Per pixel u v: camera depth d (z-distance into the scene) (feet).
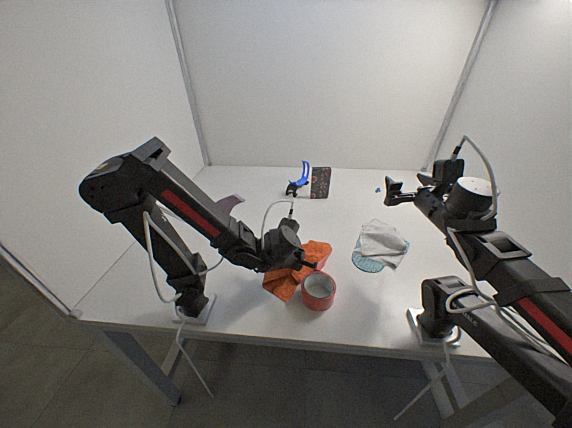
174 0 3.003
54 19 1.705
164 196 1.184
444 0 2.763
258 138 3.996
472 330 1.292
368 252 2.358
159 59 2.913
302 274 2.090
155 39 2.822
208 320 1.833
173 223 2.891
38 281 1.632
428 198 1.543
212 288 2.082
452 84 3.258
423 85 3.299
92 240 2.092
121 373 3.754
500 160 2.547
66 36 1.794
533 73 2.215
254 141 4.035
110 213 1.167
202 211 1.273
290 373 3.716
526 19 2.311
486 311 1.298
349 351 1.799
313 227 2.783
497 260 1.102
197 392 3.526
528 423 3.178
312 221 2.881
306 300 1.864
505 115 2.508
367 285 2.083
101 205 1.085
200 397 3.474
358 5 2.862
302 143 3.974
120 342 2.233
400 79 3.282
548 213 2.024
